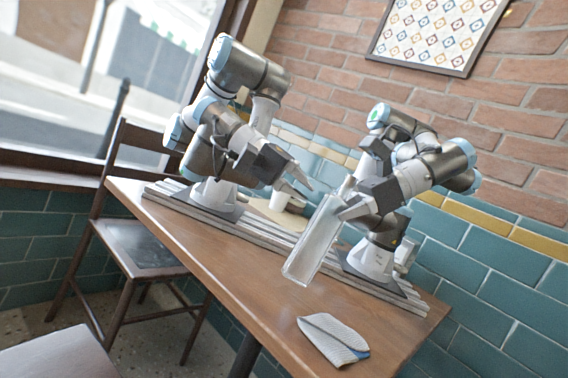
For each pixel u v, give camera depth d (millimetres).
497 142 1054
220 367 1442
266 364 1454
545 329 947
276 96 702
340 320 643
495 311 1004
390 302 854
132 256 1106
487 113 1079
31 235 1264
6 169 1150
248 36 1605
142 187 902
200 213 842
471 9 1143
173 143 776
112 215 1463
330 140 1412
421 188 565
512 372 976
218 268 634
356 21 1408
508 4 1088
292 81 1574
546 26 1040
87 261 1465
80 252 1265
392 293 850
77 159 1349
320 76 1482
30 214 1232
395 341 658
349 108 1378
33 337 1257
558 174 966
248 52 657
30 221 1242
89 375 659
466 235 1067
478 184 685
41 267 1339
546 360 946
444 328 1072
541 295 955
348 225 1308
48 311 1321
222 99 711
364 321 684
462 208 1083
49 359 667
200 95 724
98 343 730
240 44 652
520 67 1048
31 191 1203
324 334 551
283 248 848
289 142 1539
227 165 654
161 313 1166
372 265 859
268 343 507
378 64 1325
